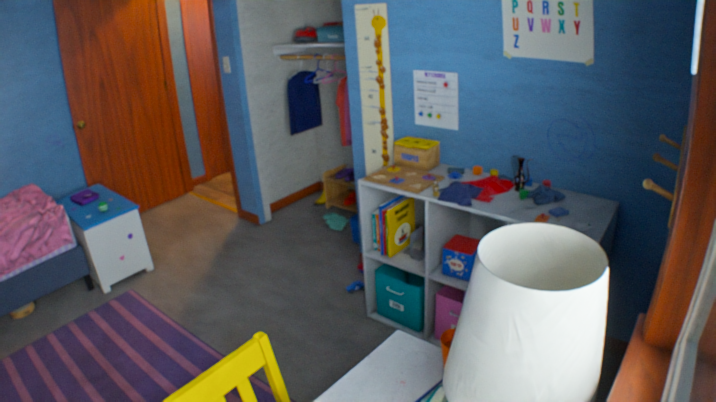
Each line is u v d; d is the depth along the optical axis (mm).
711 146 535
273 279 2860
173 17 3842
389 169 2227
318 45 3082
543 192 1833
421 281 2544
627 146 1657
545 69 1781
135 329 2427
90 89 3306
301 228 3476
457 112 2134
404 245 2315
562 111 1799
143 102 3714
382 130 2465
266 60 3379
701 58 512
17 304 2388
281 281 2835
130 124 3668
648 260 1739
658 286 673
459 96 2100
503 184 1981
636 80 1536
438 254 2116
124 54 3460
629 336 1903
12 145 2991
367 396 1013
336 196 3817
